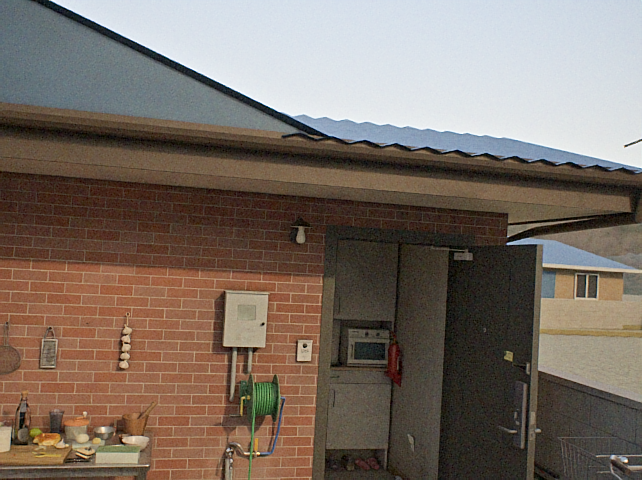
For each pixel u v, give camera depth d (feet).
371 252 19.178
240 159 10.679
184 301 13.064
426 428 16.686
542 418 14.331
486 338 13.027
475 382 13.333
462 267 14.210
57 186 12.538
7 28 9.931
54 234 12.504
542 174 11.645
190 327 13.080
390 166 11.308
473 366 13.456
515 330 12.039
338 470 18.862
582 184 12.225
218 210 13.272
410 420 17.776
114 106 10.282
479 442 13.021
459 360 14.060
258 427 13.361
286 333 13.550
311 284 13.704
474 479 13.114
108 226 12.747
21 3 9.988
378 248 19.234
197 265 13.143
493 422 12.564
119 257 12.783
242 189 13.044
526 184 11.940
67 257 12.551
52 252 12.487
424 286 17.434
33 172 12.202
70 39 10.147
